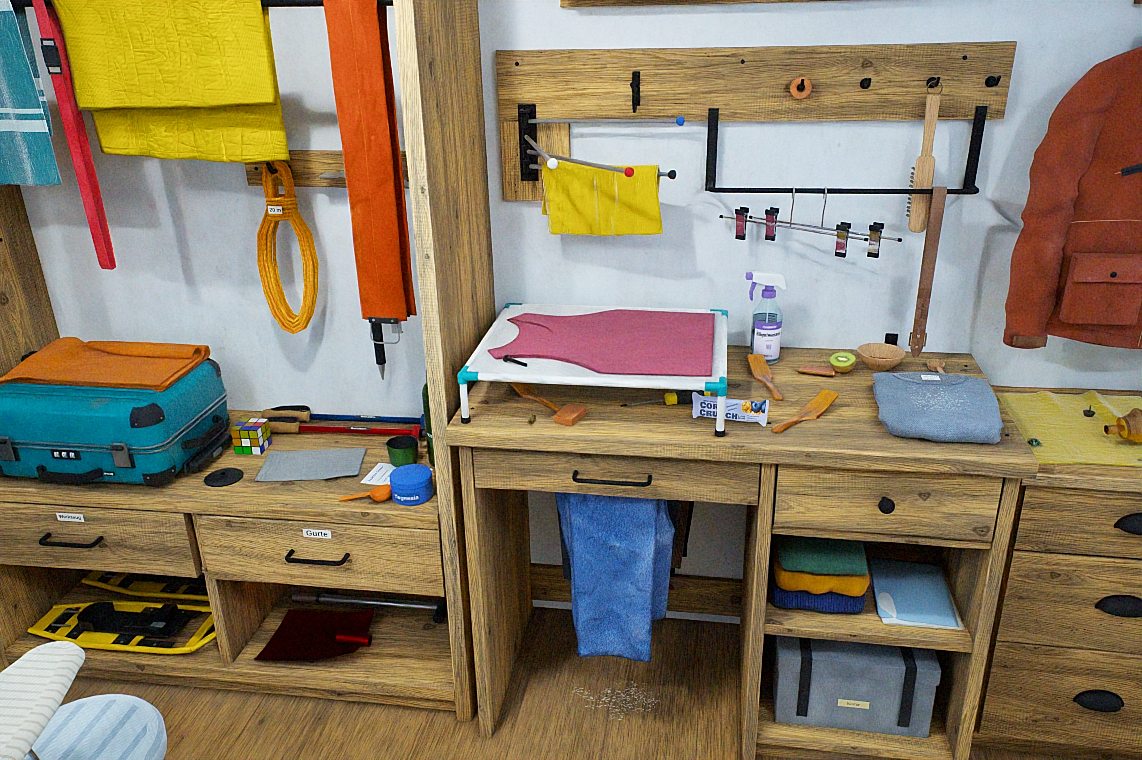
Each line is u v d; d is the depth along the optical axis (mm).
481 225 2287
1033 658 2118
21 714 1021
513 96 2223
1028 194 2020
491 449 2021
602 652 2259
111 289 2635
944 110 2089
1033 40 2030
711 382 1894
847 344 2362
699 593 2708
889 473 1896
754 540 2095
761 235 2286
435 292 1951
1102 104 1898
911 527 1937
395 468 2375
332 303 2545
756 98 2140
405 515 2178
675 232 2317
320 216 2449
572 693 2502
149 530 2320
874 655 2187
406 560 2235
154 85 1970
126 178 2493
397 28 1750
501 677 2444
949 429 1871
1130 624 2046
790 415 2016
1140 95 1891
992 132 2114
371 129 1941
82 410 2196
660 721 2404
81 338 2716
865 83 2069
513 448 1980
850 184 2206
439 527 2186
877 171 2185
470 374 1966
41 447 2278
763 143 2200
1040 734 2197
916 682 2156
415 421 2570
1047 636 2090
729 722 2396
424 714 2444
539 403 2100
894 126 2141
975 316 2284
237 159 2048
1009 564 2044
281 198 2329
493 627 2324
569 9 2150
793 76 2109
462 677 2361
